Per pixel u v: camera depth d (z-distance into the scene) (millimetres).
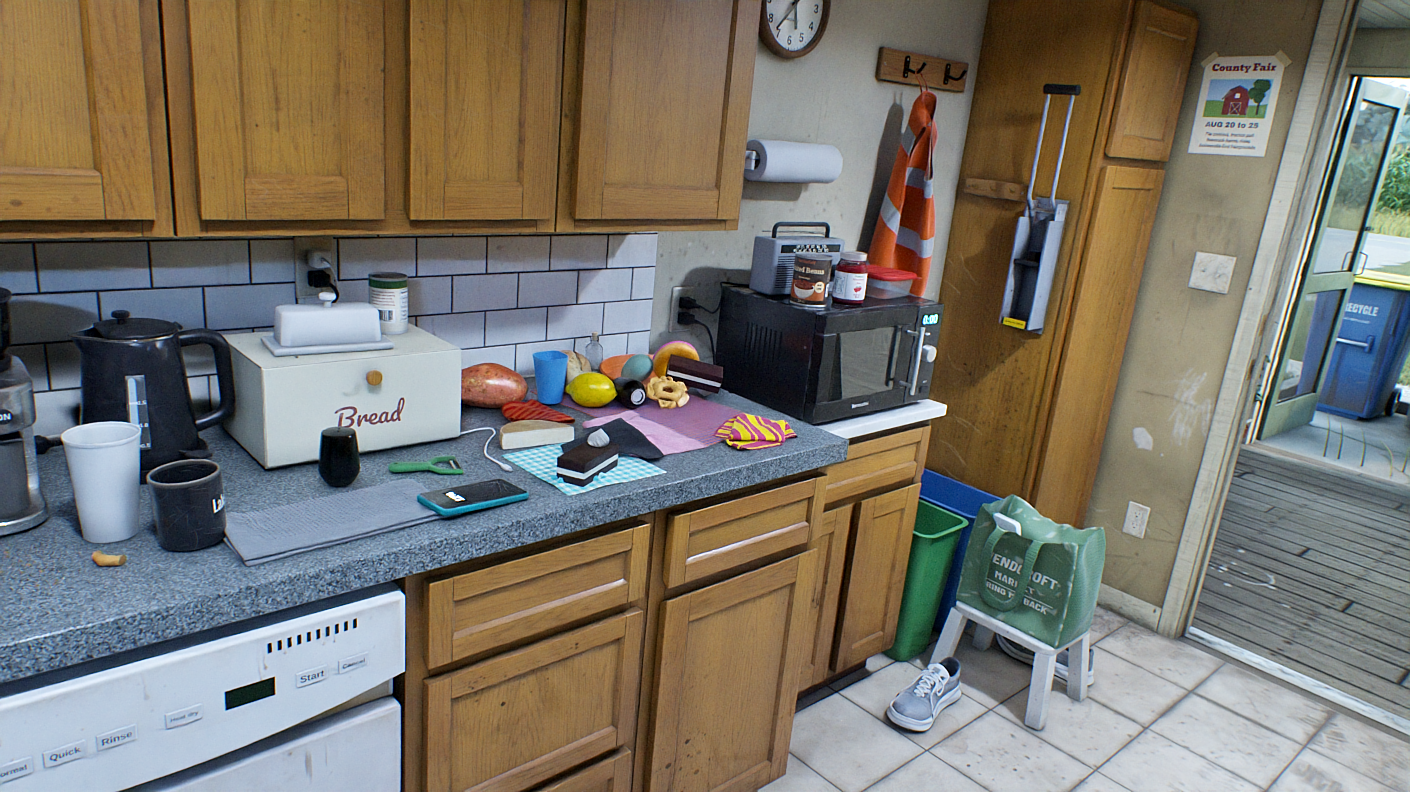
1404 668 3051
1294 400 5609
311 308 1511
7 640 978
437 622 1340
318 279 1674
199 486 1171
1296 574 3692
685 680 1764
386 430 1560
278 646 1168
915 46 2664
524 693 1501
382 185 1423
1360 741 2634
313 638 1198
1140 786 2358
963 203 2979
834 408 2180
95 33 1137
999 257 2909
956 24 2759
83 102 1154
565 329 2117
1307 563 3807
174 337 1389
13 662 981
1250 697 2802
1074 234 2721
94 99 1156
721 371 2035
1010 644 2906
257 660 1156
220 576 1141
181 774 1161
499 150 1544
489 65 1491
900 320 2258
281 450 1451
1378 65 4694
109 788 1078
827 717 2516
